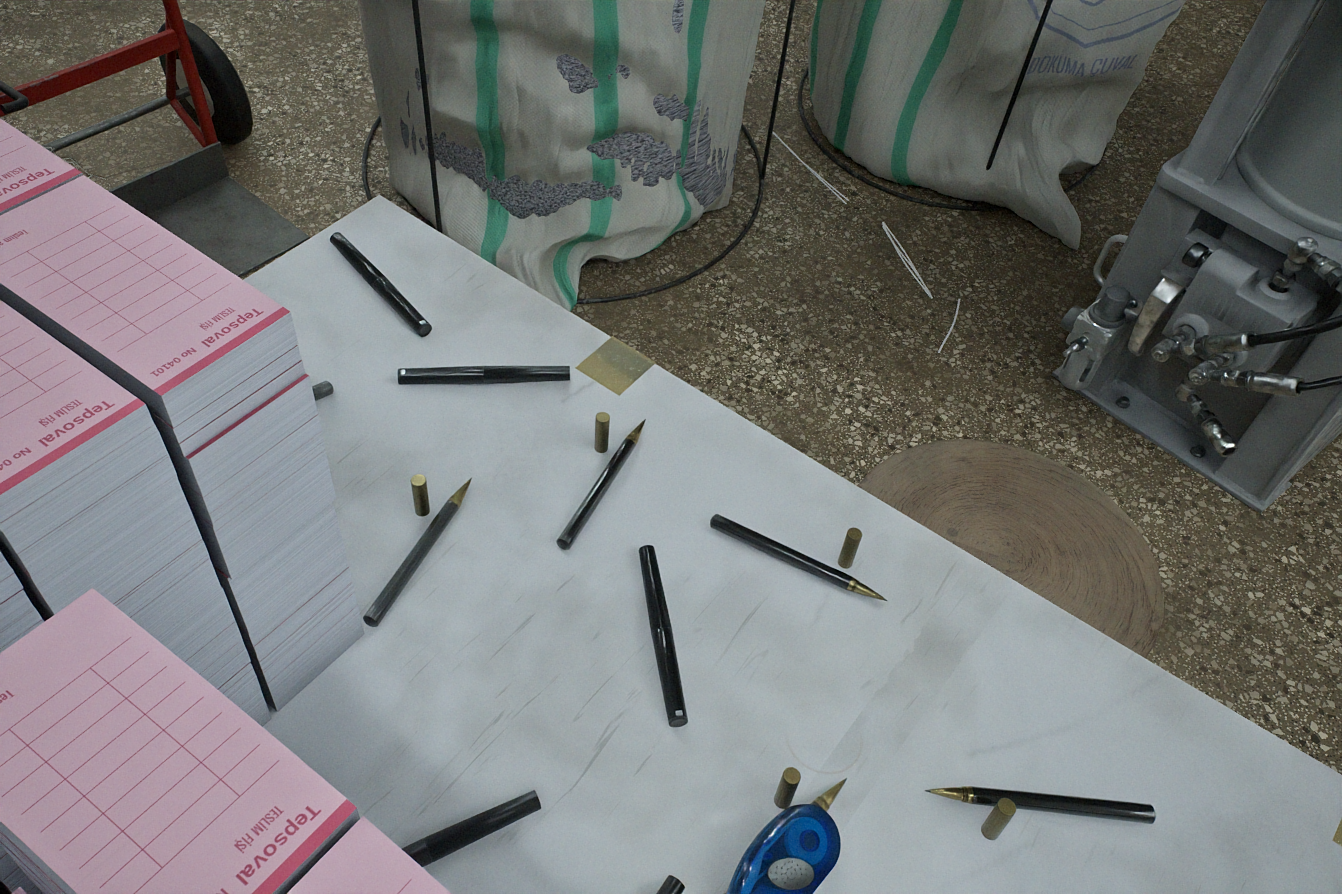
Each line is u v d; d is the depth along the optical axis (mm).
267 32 2917
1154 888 761
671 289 2464
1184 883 765
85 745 453
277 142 2665
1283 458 2115
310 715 791
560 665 825
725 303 2449
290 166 2618
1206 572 2100
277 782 448
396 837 744
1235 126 1896
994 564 1214
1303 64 1874
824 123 2770
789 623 860
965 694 834
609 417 922
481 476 925
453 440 946
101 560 581
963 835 771
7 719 458
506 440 949
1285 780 814
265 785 447
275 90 2780
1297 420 2060
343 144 2680
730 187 2622
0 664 472
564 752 786
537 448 946
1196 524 2165
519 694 810
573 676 821
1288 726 1925
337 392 969
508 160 2235
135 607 619
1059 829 779
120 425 544
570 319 1041
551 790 769
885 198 2698
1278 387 1869
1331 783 816
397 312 1022
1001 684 841
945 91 2581
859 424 2262
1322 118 1842
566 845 748
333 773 767
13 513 524
